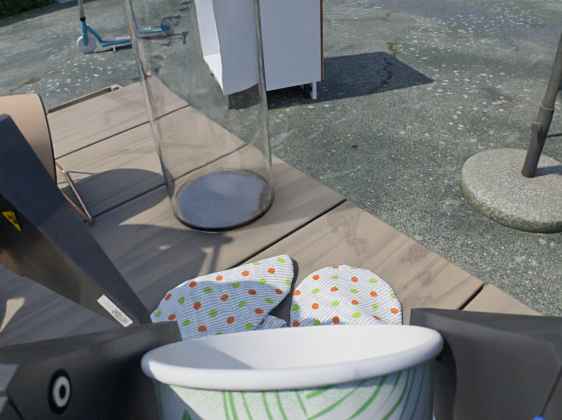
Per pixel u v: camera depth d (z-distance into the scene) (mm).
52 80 2894
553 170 1589
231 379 83
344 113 2208
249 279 331
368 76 2578
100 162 506
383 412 87
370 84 2483
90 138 555
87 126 583
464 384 97
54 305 336
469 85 2428
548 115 1395
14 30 4262
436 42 3043
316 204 420
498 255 1376
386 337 141
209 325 299
